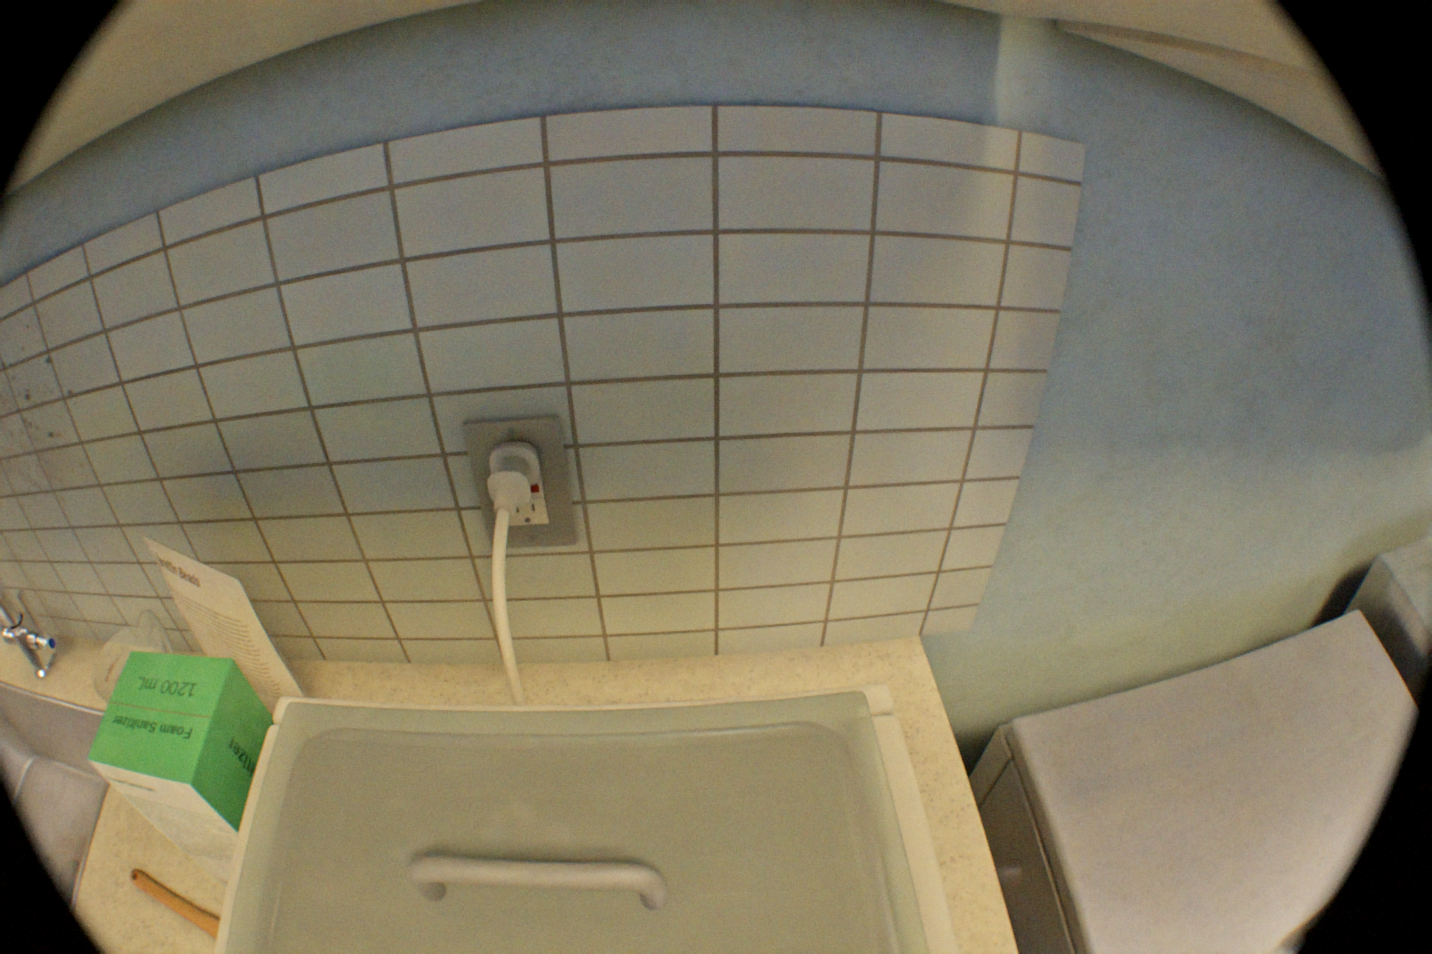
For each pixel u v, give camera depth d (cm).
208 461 46.8
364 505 50.8
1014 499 55.9
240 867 25.6
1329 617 80.6
